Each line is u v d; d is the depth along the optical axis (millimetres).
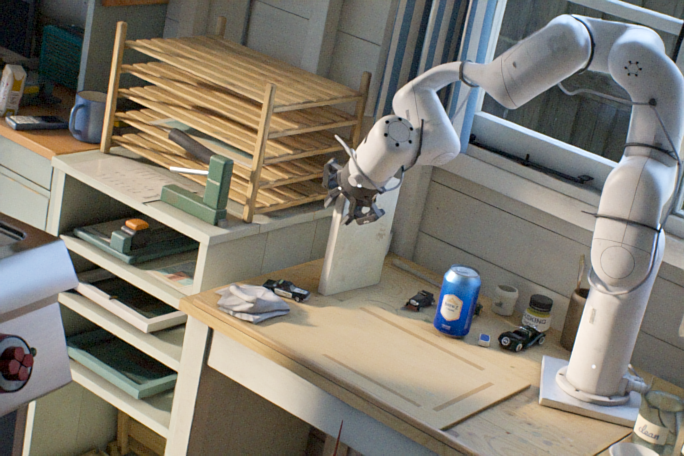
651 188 2056
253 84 2550
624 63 2063
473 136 2596
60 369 2005
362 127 2802
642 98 2082
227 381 2643
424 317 2470
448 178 2692
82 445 2991
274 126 2505
